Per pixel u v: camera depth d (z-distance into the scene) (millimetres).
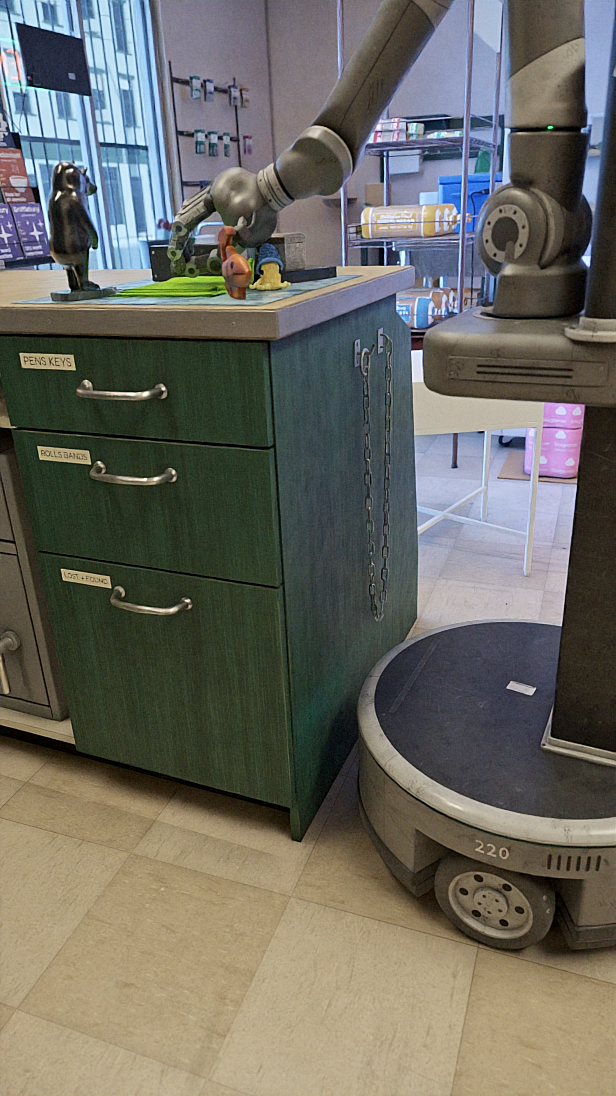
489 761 1156
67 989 1131
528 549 2258
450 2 949
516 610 2108
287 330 1008
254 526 1119
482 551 2467
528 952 1155
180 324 1032
